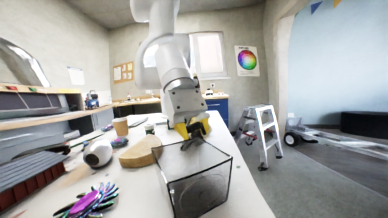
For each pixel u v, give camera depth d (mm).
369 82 2015
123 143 328
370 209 939
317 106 2142
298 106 2185
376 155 1144
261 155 1288
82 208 124
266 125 1386
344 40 1928
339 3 1863
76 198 157
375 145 1283
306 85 2089
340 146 1246
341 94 2069
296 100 2169
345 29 1905
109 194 144
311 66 2019
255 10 1948
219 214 120
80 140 379
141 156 233
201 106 261
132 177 198
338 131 2086
